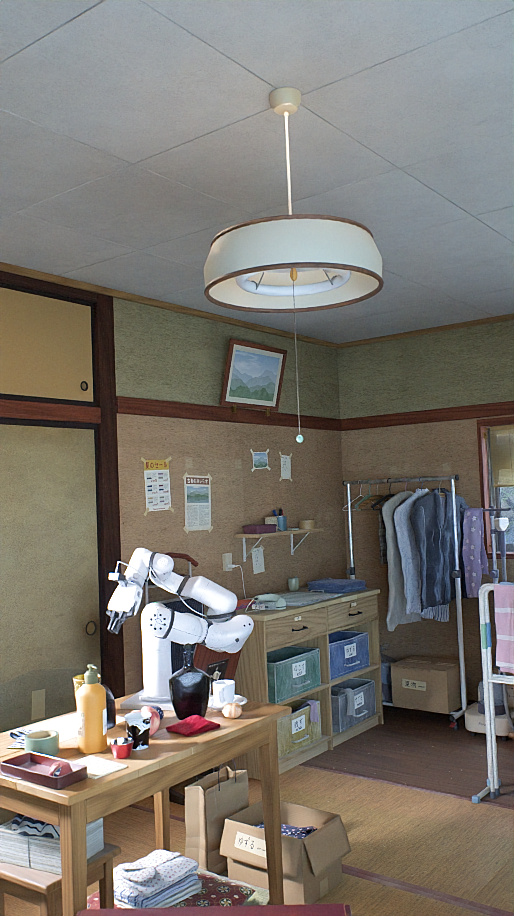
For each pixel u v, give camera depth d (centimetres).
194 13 172.9
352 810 348.1
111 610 276.0
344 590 464.5
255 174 260.2
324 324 493.2
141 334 408.5
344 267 186.5
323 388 542.9
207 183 266.0
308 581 513.7
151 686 264.9
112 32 178.6
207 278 200.3
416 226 317.3
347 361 554.9
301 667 413.8
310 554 517.5
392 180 269.6
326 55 191.5
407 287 411.6
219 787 296.3
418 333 519.7
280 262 184.4
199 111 216.5
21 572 343.3
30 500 349.4
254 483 475.3
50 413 358.2
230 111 217.2
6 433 341.9
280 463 497.7
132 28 177.4
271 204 287.4
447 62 196.6
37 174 253.2
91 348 382.8
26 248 325.3
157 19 174.5
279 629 399.3
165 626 259.3
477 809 343.4
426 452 517.4
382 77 202.5
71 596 363.7
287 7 172.1
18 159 241.8
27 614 344.4
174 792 366.3
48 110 212.7
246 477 469.6
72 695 360.6
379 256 198.0
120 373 395.2
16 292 350.6
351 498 550.9
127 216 293.6
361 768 400.3
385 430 535.9
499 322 489.6
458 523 484.9
